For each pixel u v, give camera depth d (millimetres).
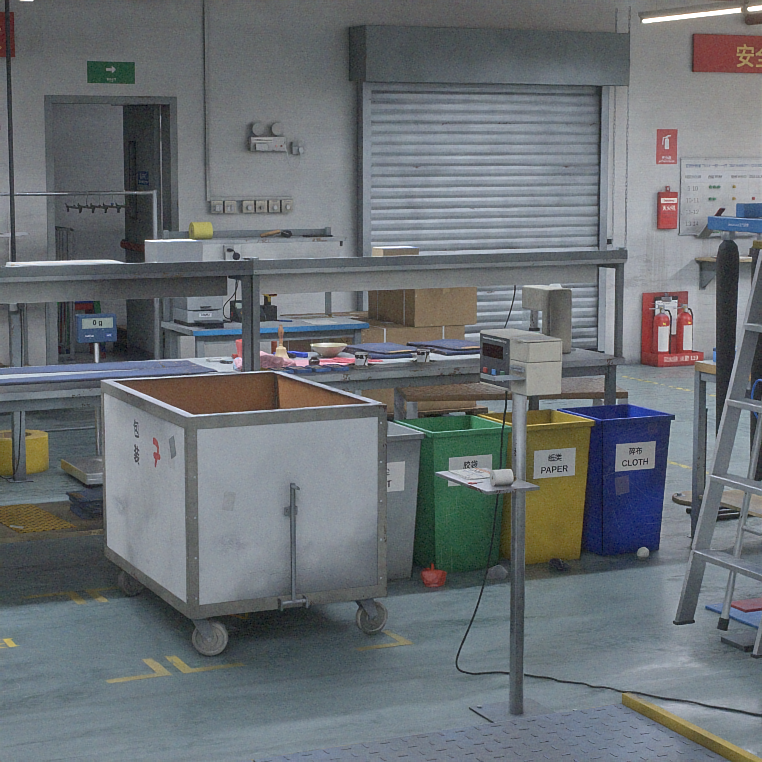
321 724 5438
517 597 5465
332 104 13097
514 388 5309
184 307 9504
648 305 14425
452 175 13524
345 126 13160
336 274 7659
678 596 6988
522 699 5516
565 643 6326
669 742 5088
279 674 5953
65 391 7012
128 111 13423
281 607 6167
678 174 14433
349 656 6164
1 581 7225
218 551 6085
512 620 5483
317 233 10073
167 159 12688
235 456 6070
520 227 13813
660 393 12742
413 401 9454
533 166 13811
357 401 6477
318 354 8207
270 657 6151
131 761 5110
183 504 6072
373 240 13299
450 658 6140
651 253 14413
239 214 12893
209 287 7424
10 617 6673
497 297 13769
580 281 8176
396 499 7204
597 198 14081
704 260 14472
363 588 6331
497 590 7081
